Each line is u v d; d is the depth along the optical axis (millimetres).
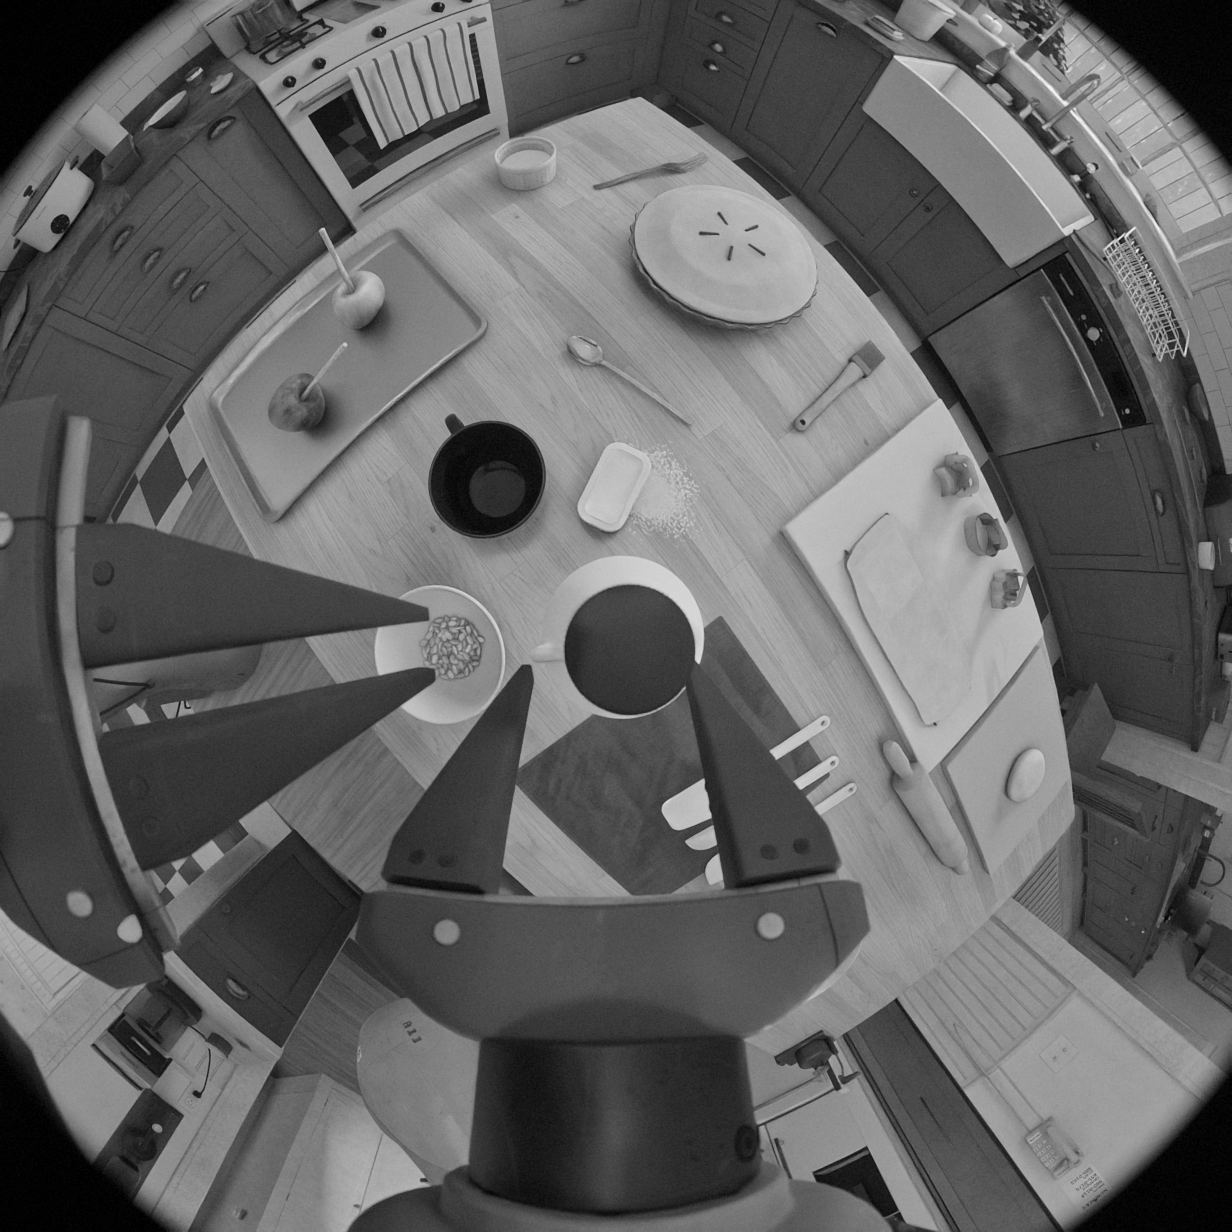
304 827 591
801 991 59
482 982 63
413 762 505
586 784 523
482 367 459
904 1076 939
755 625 518
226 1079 521
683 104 1149
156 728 56
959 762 552
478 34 516
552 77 862
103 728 1283
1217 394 449
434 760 507
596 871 540
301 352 431
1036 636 540
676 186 441
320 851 598
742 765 119
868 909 594
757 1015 56
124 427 941
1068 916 2028
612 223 445
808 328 480
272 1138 977
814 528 490
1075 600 1333
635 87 1052
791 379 487
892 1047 1105
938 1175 430
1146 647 993
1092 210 470
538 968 66
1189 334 414
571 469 482
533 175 399
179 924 820
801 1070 1157
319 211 922
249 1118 1128
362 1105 1622
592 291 457
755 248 393
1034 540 1417
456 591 420
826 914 72
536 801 521
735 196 395
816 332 481
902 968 633
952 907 621
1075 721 1126
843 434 500
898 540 493
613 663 131
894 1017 1232
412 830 99
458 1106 200
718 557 505
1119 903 1476
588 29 658
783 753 531
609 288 458
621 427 480
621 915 76
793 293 419
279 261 993
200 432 428
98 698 266
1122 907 1441
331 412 447
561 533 489
